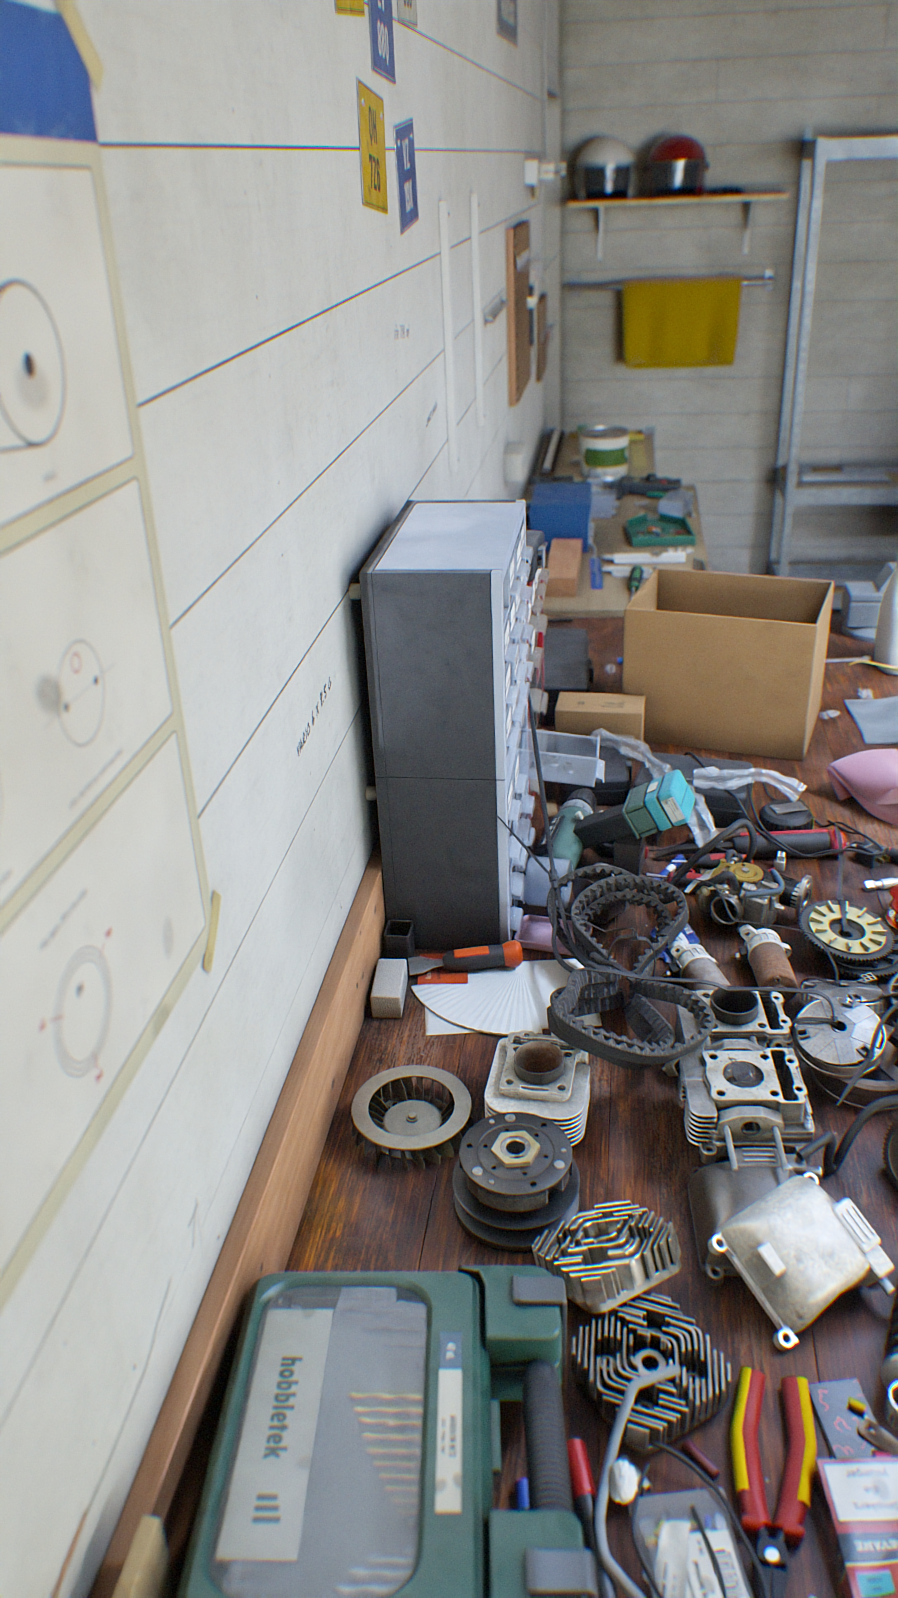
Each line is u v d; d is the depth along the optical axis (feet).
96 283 2.214
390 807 4.604
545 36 11.872
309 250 3.675
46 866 2.092
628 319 15.706
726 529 17.314
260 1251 3.243
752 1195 3.463
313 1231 3.626
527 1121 3.694
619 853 5.267
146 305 2.456
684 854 5.469
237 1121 3.225
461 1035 4.410
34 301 1.986
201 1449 2.804
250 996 3.309
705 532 17.380
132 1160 2.527
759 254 15.551
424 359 5.780
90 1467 2.348
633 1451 2.953
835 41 14.323
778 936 4.688
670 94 14.841
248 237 3.090
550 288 15.932
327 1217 3.672
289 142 3.426
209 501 2.867
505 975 4.713
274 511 3.398
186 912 2.784
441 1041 4.385
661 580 6.818
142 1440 2.613
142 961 2.532
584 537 9.606
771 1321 3.272
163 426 2.568
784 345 16.029
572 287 15.737
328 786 4.127
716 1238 3.309
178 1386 2.758
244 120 3.028
